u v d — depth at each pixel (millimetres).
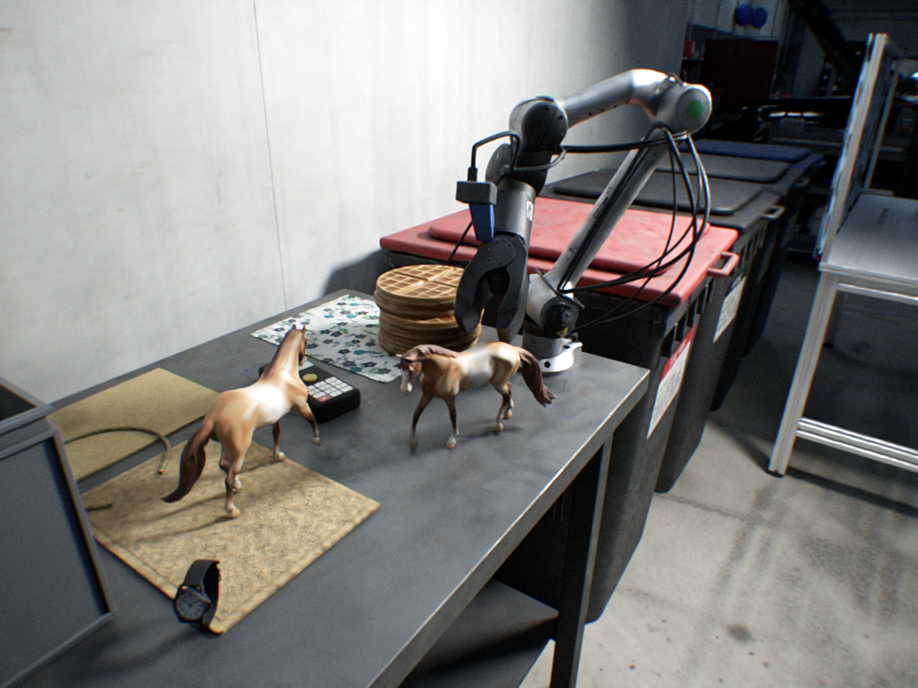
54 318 914
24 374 898
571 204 1560
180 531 637
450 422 847
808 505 1923
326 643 521
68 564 490
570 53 2073
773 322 3318
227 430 618
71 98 858
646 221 1402
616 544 1401
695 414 1928
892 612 1536
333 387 871
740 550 1742
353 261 1436
